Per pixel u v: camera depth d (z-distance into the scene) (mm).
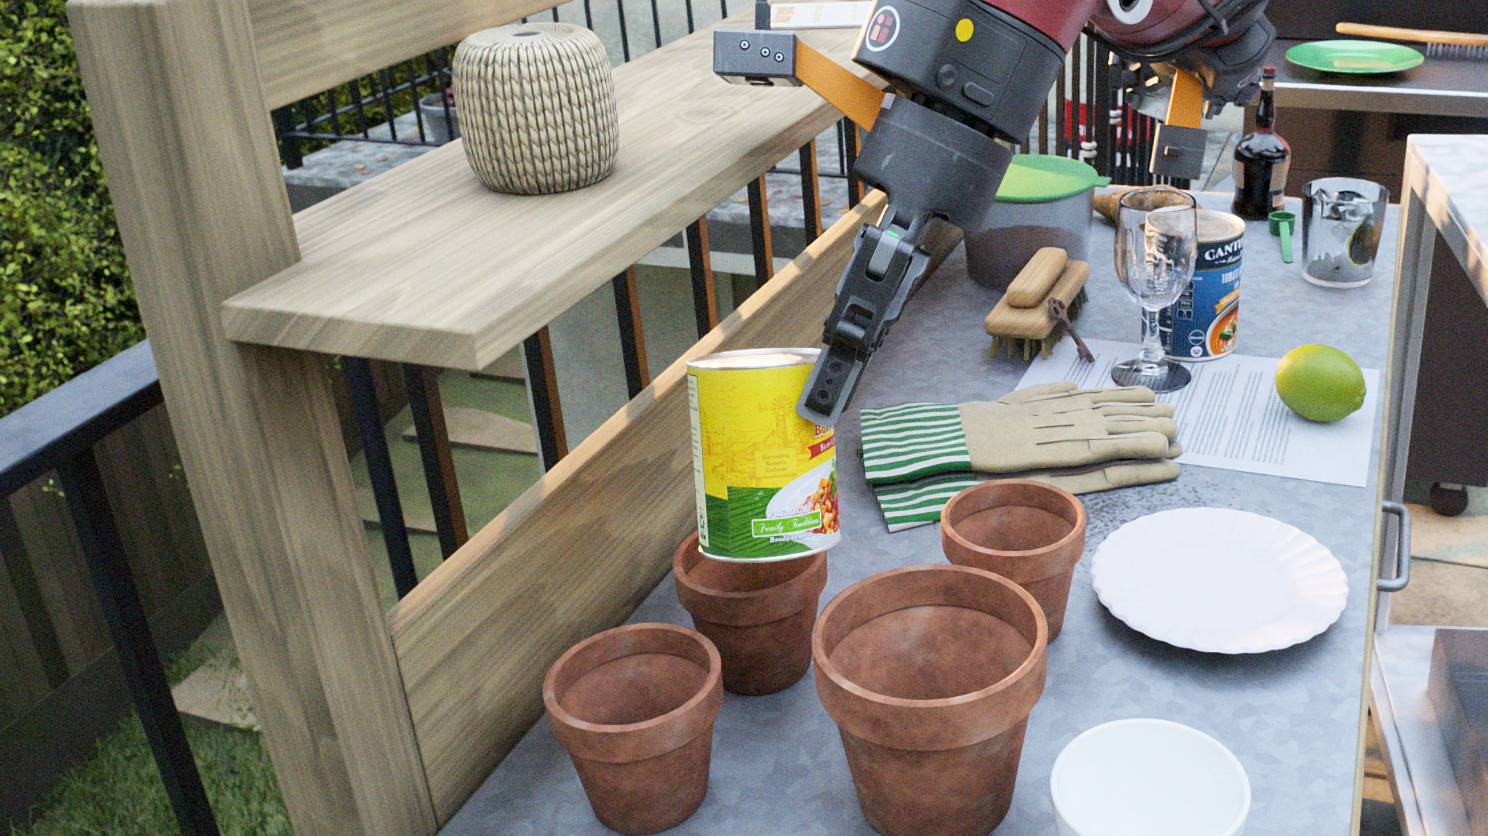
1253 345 1275
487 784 769
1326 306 1354
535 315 574
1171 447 1086
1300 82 2070
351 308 557
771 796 757
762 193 1244
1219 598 902
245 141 569
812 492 730
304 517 625
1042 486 892
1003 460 1050
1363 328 1305
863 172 718
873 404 1181
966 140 705
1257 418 1144
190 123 540
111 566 620
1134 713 814
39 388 5390
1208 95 1280
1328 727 800
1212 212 1271
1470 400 2496
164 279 570
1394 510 1176
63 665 5494
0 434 572
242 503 611
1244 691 830
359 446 7136
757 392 711
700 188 699
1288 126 2389
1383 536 2007
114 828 5242
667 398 939
